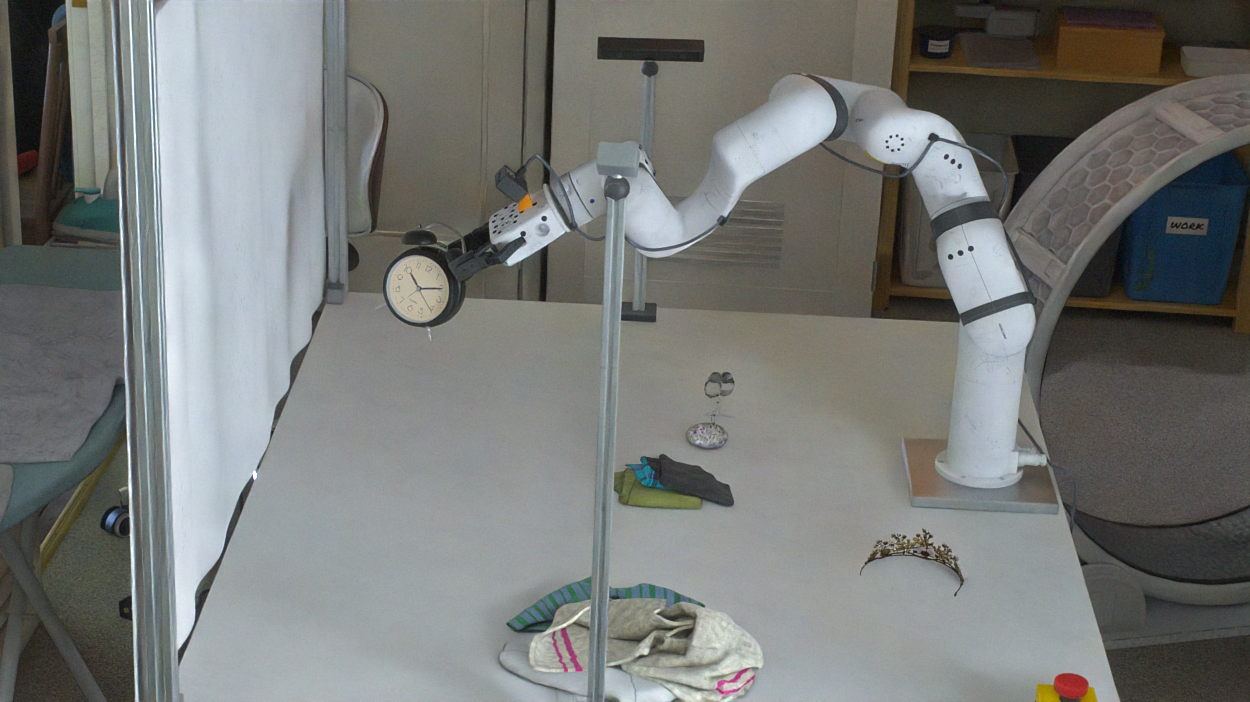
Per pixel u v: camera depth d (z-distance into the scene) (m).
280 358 3.727
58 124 5.347
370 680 2.993
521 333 4.033
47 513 5.063
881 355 4.002
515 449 3.619
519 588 3.223
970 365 3.474
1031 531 3.432
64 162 5.474
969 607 3.220
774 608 3.198
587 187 3.410
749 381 3.884
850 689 3.015
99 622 4.653
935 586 3.271
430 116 5.893
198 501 3.160
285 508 3.413
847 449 3.661
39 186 5.335
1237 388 5.899
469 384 3.832
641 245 3.409
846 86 3.434
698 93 5.705
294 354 3.906
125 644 4.580
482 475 3.533
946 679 3.046
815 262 5.846
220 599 3.166
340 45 3.975
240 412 3.410
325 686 2.976
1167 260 6.188
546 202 3.427
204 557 3.213
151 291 2.634
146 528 2.747
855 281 5.853
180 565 3.014
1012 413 3.501
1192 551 4.912
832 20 5.613
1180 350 6.108
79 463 3.277
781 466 3.598
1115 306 6.232
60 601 4.723
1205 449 5.566
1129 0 6.302
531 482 3.518
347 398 3.766
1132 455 5.522
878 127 3.313
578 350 3.975
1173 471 5.451
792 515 3.451
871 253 5.822
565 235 5.865
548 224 3.416
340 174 4.062
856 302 5.873
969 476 3.528
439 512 3.419
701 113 5.724
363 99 4.905
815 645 3.112
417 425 3.684
